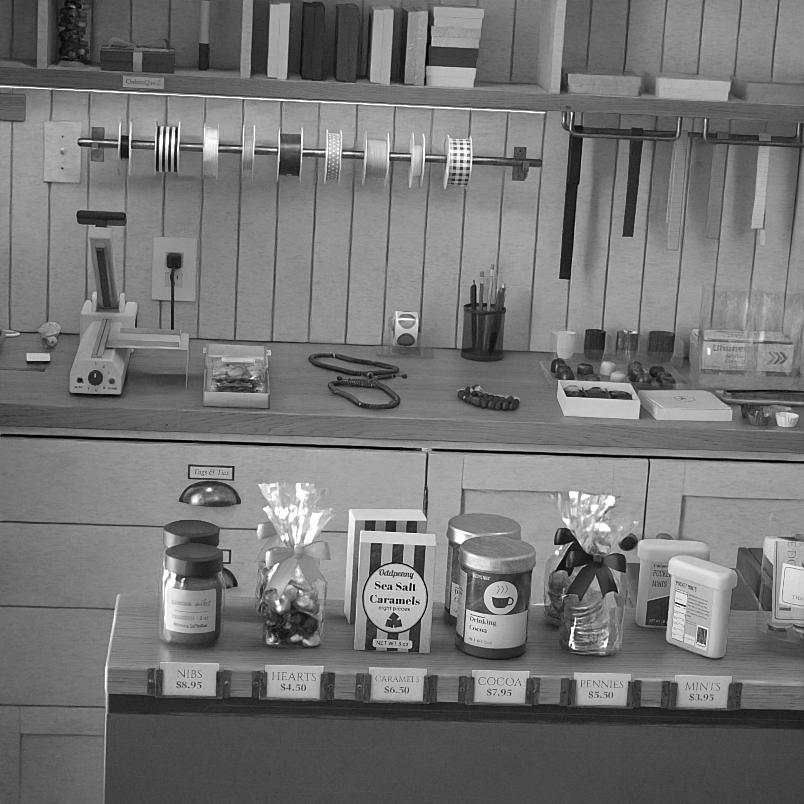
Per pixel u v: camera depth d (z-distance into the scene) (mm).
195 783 1902
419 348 4037
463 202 3983
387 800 1920
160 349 3902
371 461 3517
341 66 3745
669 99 3779
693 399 3651
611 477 3556
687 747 1929
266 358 3761
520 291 4033
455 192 3977
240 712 1884
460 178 3856
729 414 3600
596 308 4053
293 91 3714
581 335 4064
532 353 4050
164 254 3957
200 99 3898
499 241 4013
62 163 3902
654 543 2001
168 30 3870
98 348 3557
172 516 3514
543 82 3840
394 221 3982
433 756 1913
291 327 4017
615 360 4030
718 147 3914
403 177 3962
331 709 1889
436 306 4028
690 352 4045
